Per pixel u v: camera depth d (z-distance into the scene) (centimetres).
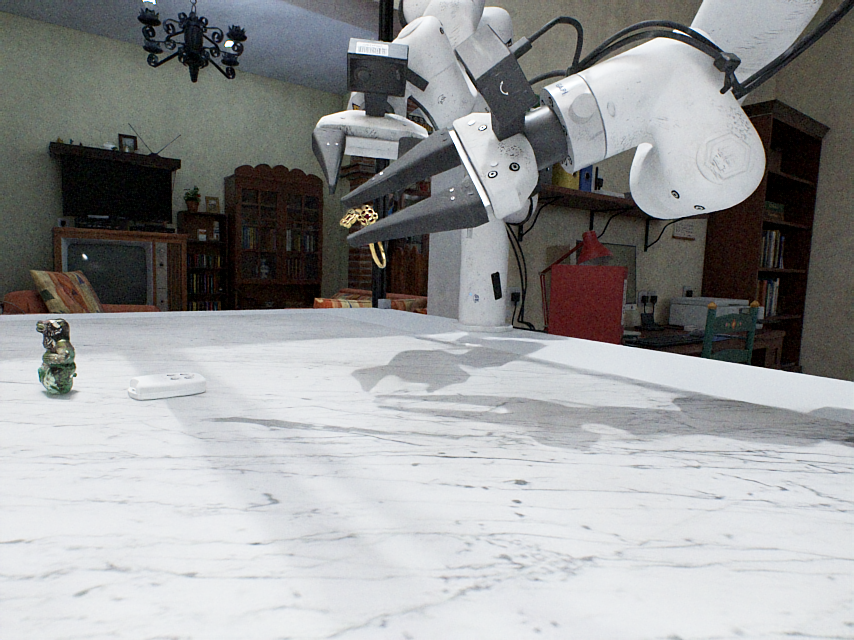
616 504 27.9
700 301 284.8
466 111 73.9
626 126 42.5
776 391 57.6
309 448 34.8
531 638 17.5
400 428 39.7
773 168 317.3
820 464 35.0
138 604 18.6
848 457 36.6
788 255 361.4
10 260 452.0
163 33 465.3
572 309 183.9
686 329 272.3
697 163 40.3
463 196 42.4
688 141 40.7
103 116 481.8
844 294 339.8
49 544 22.2
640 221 284.2
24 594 18.9
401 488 29.0
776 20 42.4
